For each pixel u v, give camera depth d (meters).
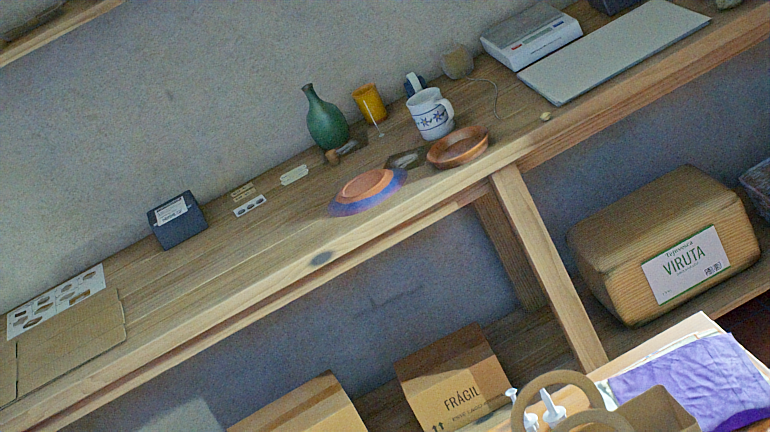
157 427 3.884
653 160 3.977
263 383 3.916
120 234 3.692
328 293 3.877
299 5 3.613
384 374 3.993
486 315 4.009
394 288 3.918
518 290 3.915
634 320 3.608
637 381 2.147
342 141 3.613
